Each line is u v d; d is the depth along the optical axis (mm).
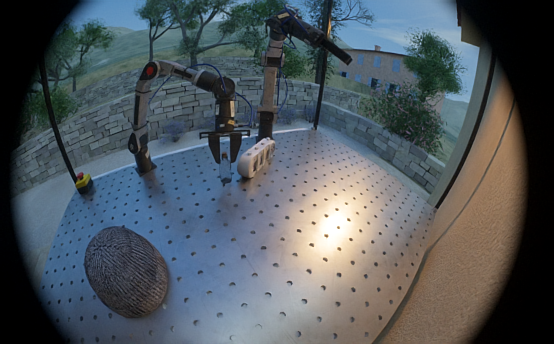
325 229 415
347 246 370
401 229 407
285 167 646
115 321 137
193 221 400
